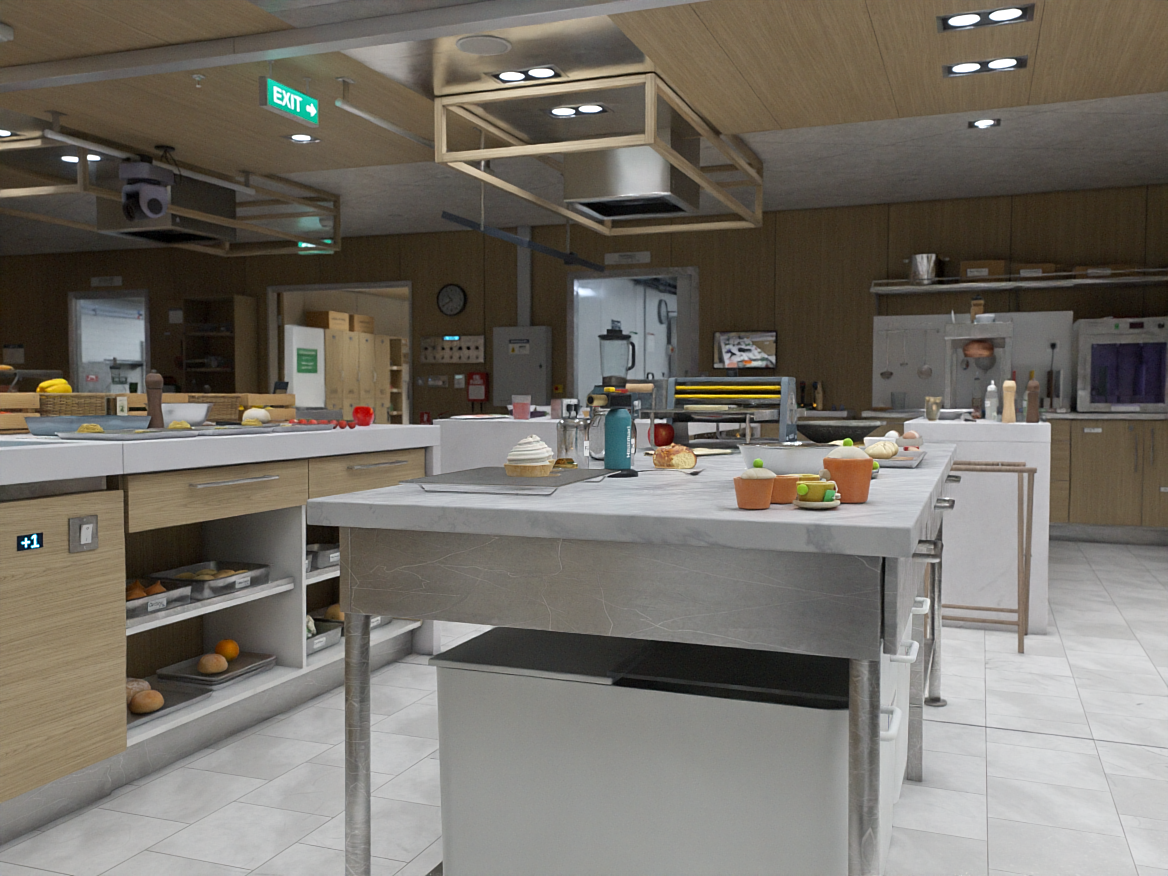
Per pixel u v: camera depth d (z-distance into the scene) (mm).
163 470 2847
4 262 11785
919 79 4746
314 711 3438
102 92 5000
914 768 2835
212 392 10815
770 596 1395
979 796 2734
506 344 9456
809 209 8585
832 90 4907
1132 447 7277
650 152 5624
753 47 4301
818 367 8607
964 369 8158
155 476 2793
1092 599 5377
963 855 2386
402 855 2371
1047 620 4867
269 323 10536
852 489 1558
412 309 9956
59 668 2520
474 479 1738
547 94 4824
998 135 6218
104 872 2301
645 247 9100
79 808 2649
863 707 1357
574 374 9390
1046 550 4554
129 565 3275
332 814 2601
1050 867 2334
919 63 4520
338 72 4649
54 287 11542
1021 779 2858
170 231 7403
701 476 2086
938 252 8242
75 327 11489
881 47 4310
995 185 7688
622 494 1705
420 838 2460
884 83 4803
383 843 2434
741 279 8808
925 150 6582
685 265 8978
